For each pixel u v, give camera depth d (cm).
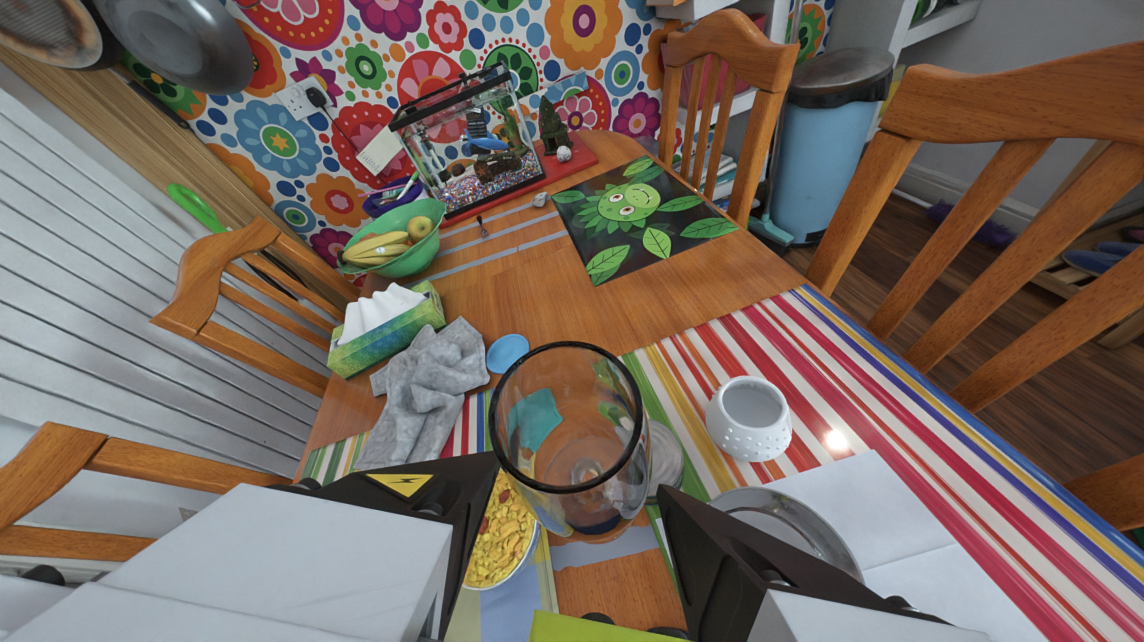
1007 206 121.2
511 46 114.1
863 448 34.6
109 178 97.6
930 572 27.8
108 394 81.6
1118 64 23.6
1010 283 31.8
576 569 35.4
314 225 140.2
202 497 98.3
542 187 98.8
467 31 109.3
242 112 111.3
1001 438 31.8
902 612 6.7
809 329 44.8
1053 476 80.8
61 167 88.4
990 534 28.1
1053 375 93.3
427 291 70.9
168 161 112.3
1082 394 88.8
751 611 6.6
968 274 119.1
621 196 81.7
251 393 114.2
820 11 125.9
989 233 122.1
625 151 97.5
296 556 5.3
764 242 157.2
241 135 115.3
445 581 6.7
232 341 66.2
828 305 46.2
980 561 27.4
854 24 121.2
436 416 53.5
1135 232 97.1
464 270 81.8
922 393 36.2
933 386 36.3
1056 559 26.3
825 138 116.8
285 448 118.4
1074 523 27.1
